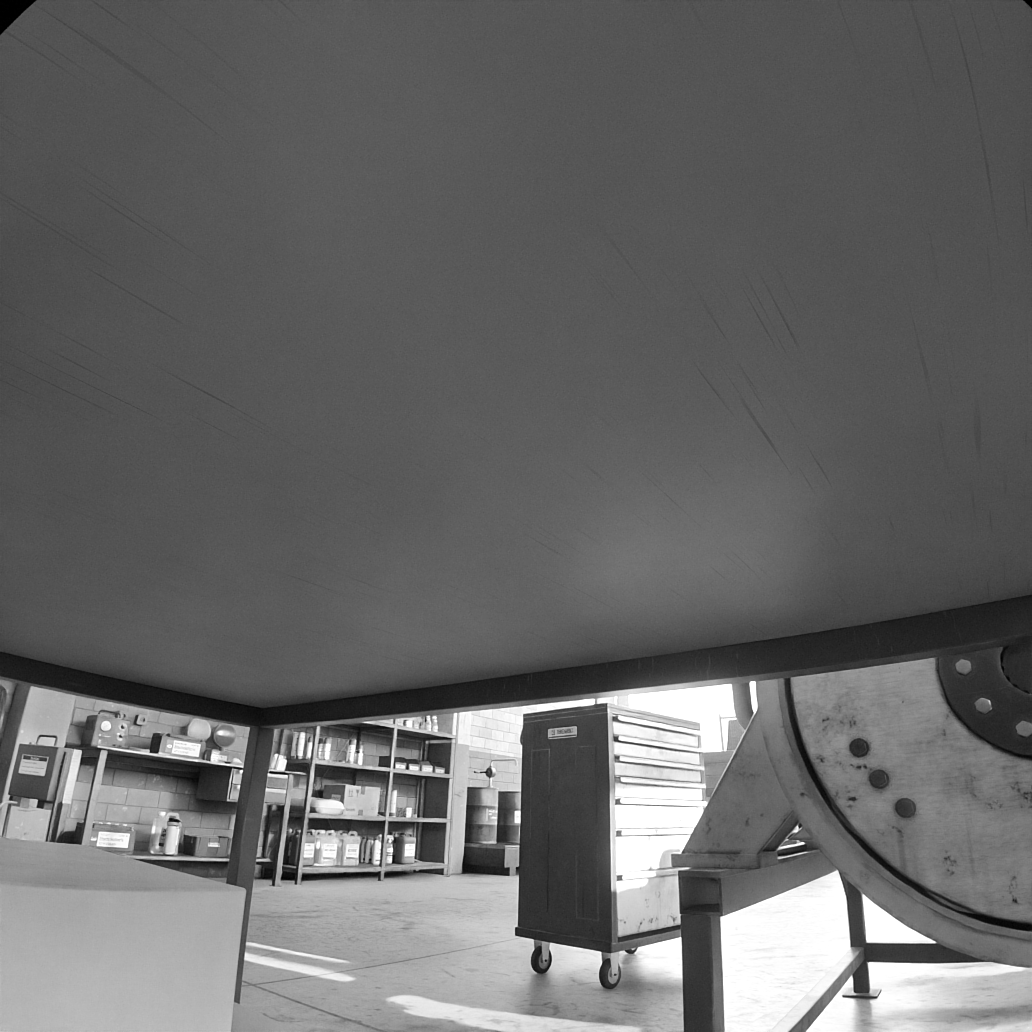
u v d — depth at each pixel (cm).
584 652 75.9
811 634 66.3
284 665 86.7
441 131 18.3
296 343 27.2
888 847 80.6
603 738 232.7
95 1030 24.8
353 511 42.2
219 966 30.8
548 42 15.8
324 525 44.3
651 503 40.2
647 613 61.3
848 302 24.1
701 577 52.1
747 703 144.4
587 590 55.6
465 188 20.2
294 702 115.8
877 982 193.9
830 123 17.5
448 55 16.2
